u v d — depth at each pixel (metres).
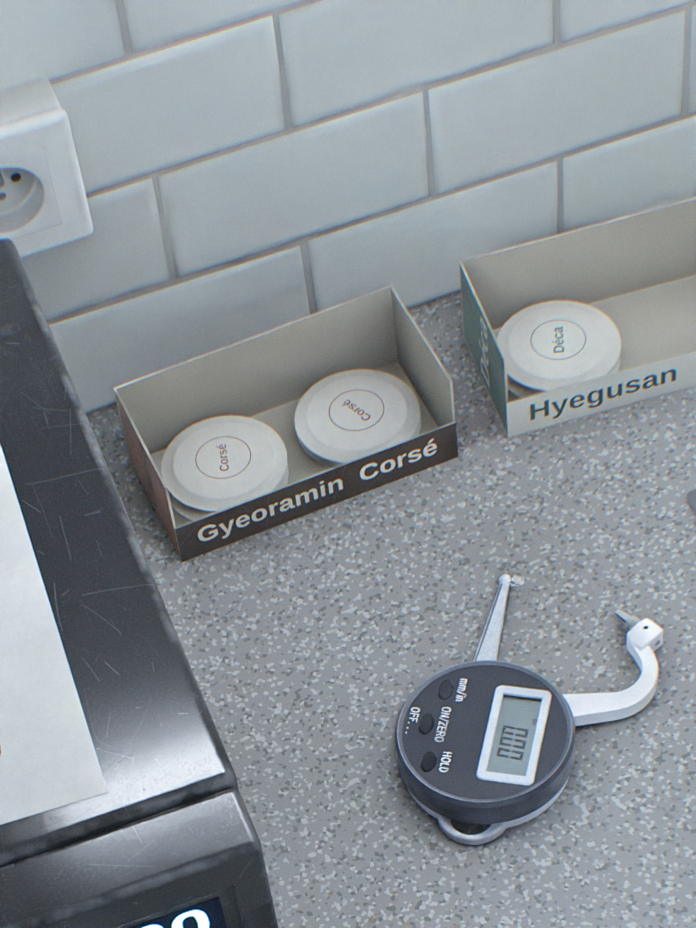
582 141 1.354
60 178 1.211
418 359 1.346
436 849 1.212
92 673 0.954
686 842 1.198
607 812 1.212
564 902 1.187
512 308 1.388
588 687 1.255
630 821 1.208
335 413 1.351
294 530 1.335
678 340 1.378
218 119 1.258
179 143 1.262
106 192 1.275
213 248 1.327
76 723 0.941
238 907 0.931
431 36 1.261
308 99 1.267
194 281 1.344
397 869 1.208
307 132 1.285
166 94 1.235
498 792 1.195
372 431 1.340
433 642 1.282
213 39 1.218
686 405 1.352
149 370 1.385
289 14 1.221
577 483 1.330
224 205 1.306
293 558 1.324
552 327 1.368
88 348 1.356
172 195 1.289
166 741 0.932
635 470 1.331
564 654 1.268
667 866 1.191
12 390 1.043
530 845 1.207
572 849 1.203
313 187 1.316
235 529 1.327
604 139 1.359
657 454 1.335
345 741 1.254
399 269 1.386
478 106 1.309
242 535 1.333
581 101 1.330
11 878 0.908
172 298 1.348
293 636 1.295
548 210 1.388
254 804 1.239
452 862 1.207
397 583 1.307
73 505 1.003
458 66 1.283
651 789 1.217
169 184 1.282
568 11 1.277
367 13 1.236
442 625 1.288
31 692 0.952
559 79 1.313
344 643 1.289
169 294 1.345
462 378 1.382
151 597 0.972
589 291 1.393
